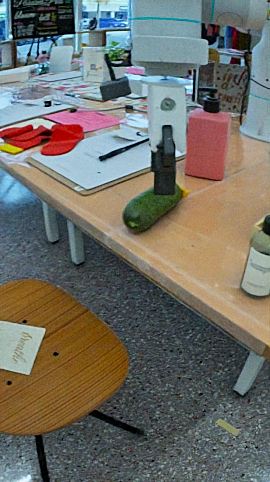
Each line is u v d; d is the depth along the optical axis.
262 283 0.410
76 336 0.739
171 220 0.577
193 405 1.066
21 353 0.689
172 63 0.418
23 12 3.115
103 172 0.709
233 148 0.857
